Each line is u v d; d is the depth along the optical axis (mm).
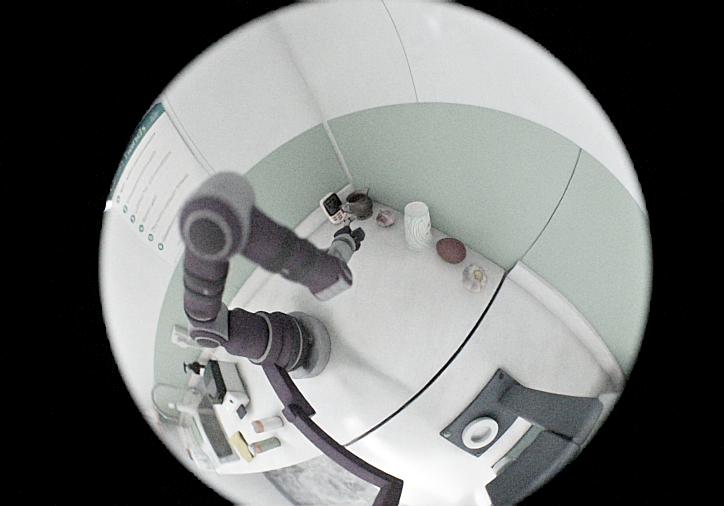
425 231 351
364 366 295
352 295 388
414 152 266
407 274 377
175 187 137
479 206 253
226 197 59
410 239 382
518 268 251
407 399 238
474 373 226
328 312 382
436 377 256
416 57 81
